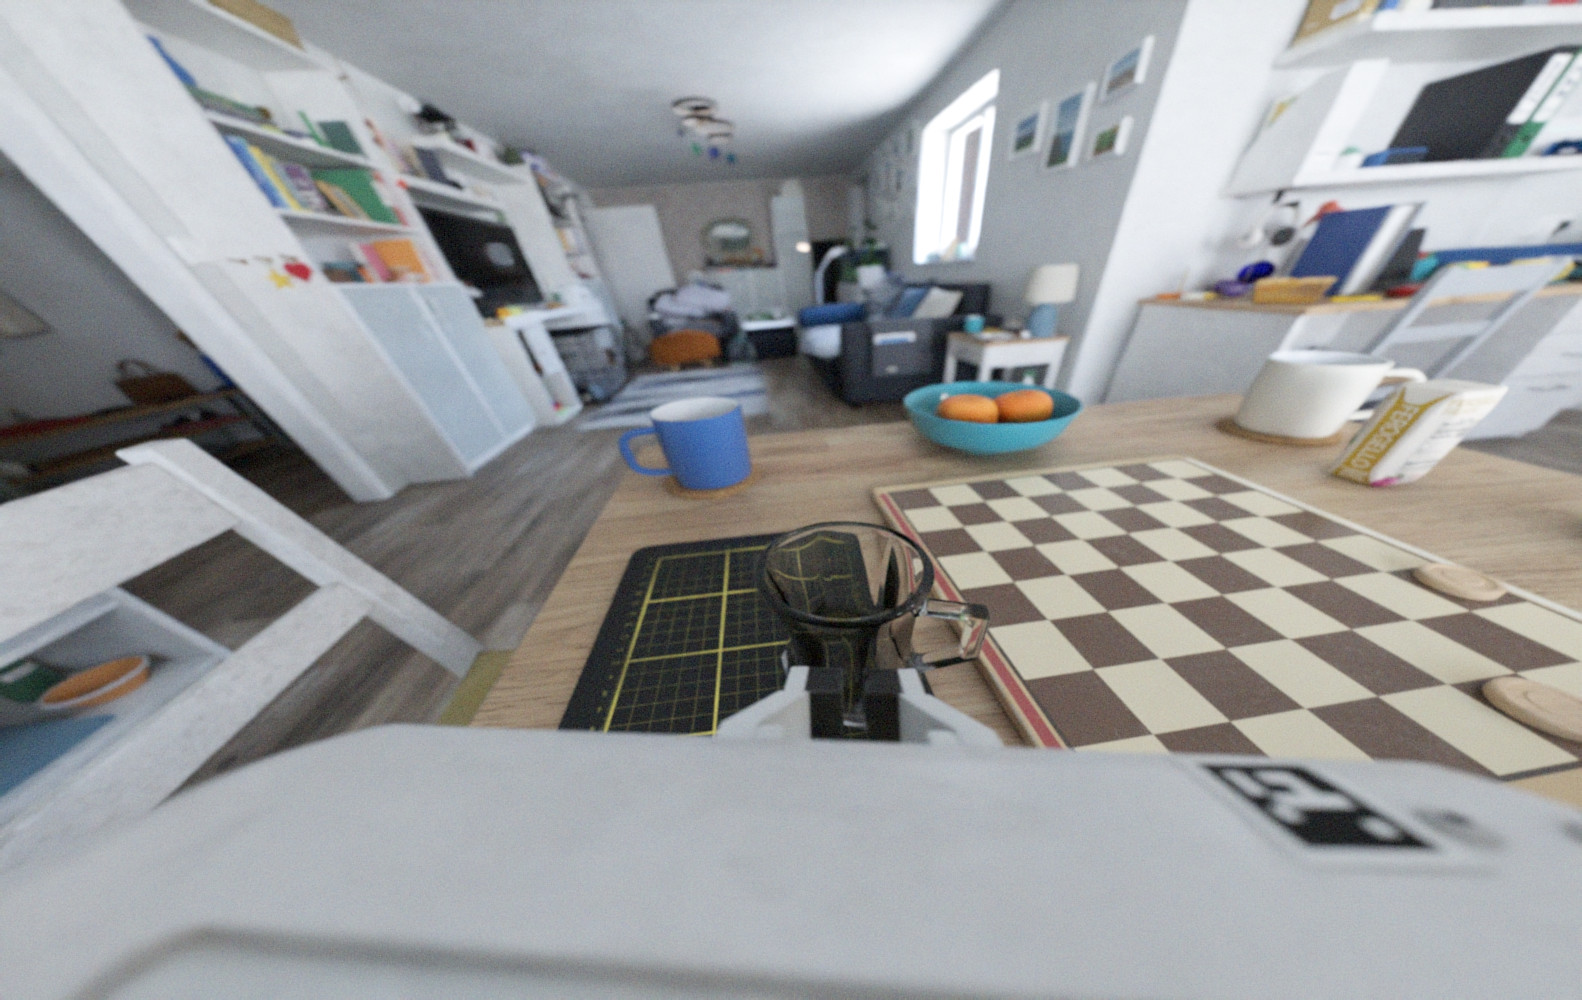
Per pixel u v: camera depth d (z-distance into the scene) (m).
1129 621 0.227
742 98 2.846
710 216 5.470
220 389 2.591
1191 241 1.709
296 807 0.062
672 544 0.335
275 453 2.632
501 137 3.245
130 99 1.207
